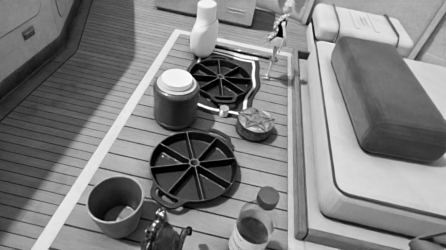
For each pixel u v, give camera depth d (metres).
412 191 0.647
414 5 2.469
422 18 2.480
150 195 0.661
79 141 1.544
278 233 0.663
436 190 0.658
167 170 0.731
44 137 1.533
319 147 0.793
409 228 0.661
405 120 0.664
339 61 0.918
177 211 0.670
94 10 2.634
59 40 2.069
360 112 0.730
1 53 1.603
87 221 0.626
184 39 1.246
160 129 0.849
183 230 0.516
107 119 1.686
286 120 0.952
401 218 0.642
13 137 1.506
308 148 0.873
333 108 0.831
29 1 1.712
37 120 1.610
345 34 2.173
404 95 0.740
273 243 0.645
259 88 1.059
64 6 2.185
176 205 0.647
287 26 2.942
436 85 1.004
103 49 2.201
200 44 1.075
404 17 2.553
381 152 0.696
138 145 0.795
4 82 1.665
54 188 1.331
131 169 0.736
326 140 0.757
